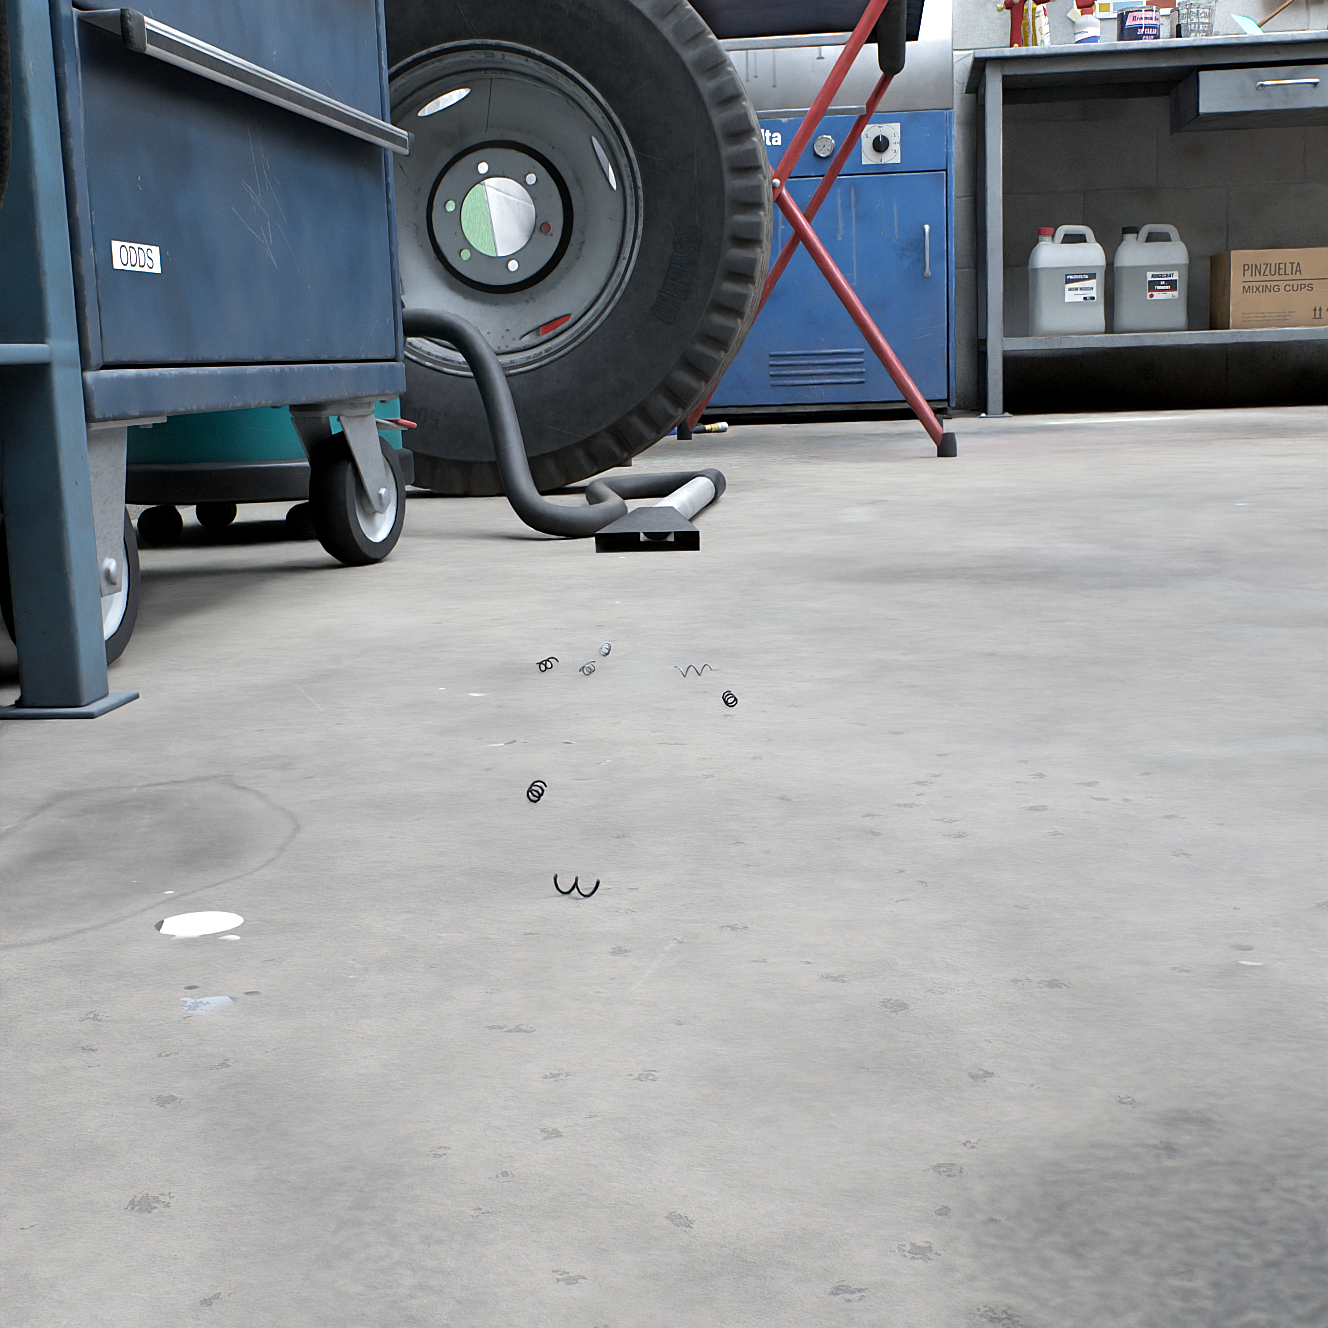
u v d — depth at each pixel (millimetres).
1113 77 4861
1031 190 5120
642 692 998
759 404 4645
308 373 1416
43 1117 453
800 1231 380
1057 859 647
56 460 966
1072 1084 451
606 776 800
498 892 631
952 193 4495
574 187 2528
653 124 2366
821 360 4606
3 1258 381
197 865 679
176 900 635
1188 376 5154
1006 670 1026
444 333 1983
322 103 1368
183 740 911
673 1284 360
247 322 1290
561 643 1181
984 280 5096
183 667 1138
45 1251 383
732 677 1035
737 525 1951
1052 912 587
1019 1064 464
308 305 1424
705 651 1129
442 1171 414
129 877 666
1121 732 853
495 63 2432
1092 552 1586
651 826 712
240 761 858
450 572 1605
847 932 574
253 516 2299
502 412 1943
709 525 1962
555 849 684
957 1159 411
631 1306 353
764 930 579
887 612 1268
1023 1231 377
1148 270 4783
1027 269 5160
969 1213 386
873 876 634
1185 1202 387
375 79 1616
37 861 693
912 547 1676
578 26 2355
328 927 598
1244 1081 449
